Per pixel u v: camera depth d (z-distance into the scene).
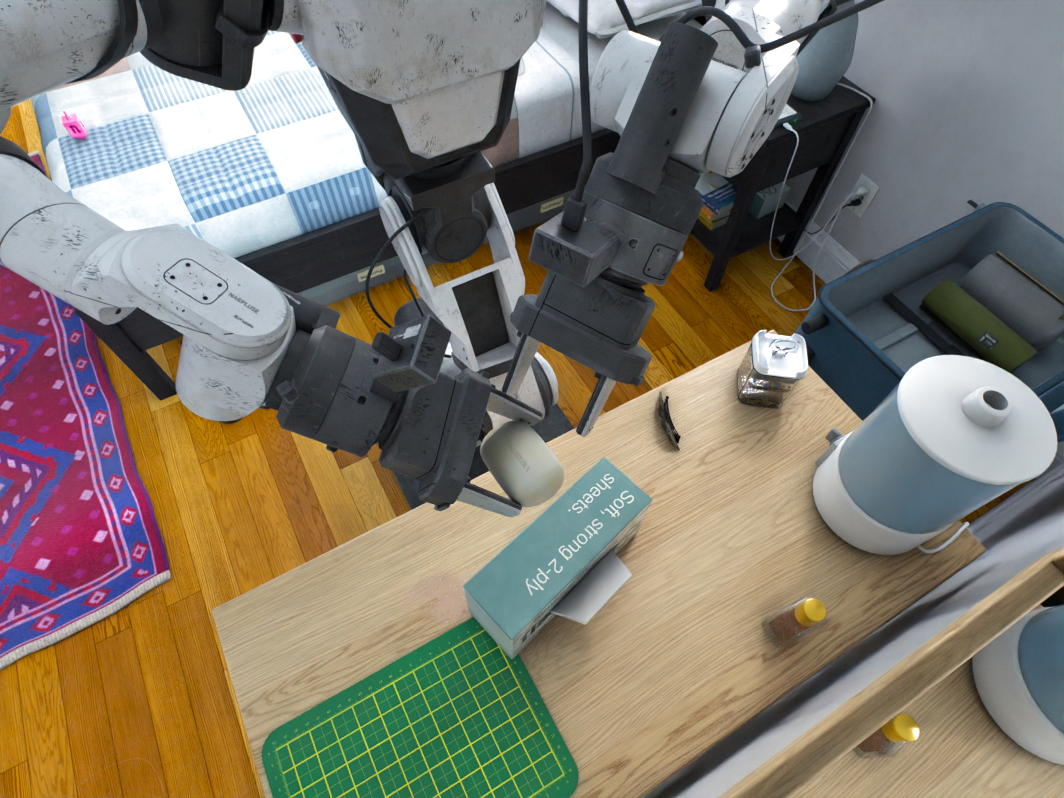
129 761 1.313
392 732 0.685
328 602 0.761
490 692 0.707
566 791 0.658
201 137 1.568
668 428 0.874
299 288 1.748
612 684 0.717
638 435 0.891
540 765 0.670
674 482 0.853
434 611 0.757
